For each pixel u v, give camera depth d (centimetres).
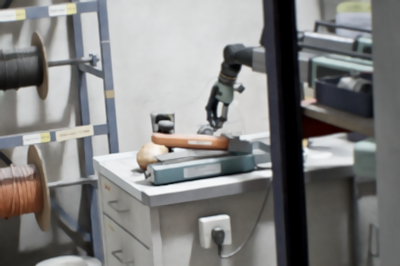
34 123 509.8
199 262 362.1
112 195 391.8
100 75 472.8
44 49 466.9
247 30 529.8
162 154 376.3
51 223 520.5
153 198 350.3
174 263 359.7
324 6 535.0
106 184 397.0
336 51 328.9
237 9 526.6
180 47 522.3
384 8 150.3
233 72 360.0
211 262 363.2
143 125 524.2
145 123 524.3
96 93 515.3
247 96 535.8
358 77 230.2
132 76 518.5
